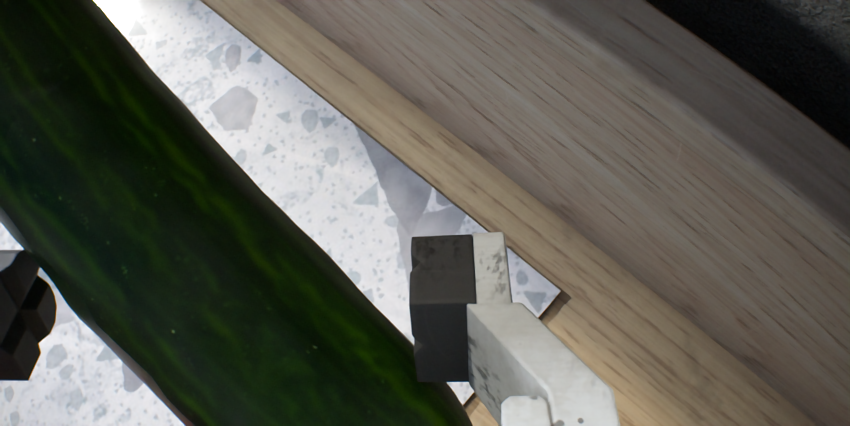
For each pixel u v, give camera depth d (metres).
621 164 0.201
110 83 0.110
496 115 0.239
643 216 0.217
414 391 0.110
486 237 0.111
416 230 0.276
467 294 0.101
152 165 0.107
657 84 0.159
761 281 0.192
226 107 0.299
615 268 0.269
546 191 0.262
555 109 0.204
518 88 0.211
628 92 0.168
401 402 0.108
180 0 0.319
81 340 0.271
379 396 0.107
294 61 0.305
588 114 0.192
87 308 0.104
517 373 0.092
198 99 0.301
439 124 0.292
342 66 0.303
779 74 0.231
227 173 0.115
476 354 0.103
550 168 0.242
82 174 0.103
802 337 0.199
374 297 0.269
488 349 0.098
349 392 0.105
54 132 0.103
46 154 0.102
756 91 0.157
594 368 0.258
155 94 0.114
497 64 0.208
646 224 0.220
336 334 0.109
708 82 0.159
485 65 0.214
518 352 0.092
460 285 0.103
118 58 0.113
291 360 0.105
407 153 0.288
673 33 0.163
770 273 0.185
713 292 0.223
